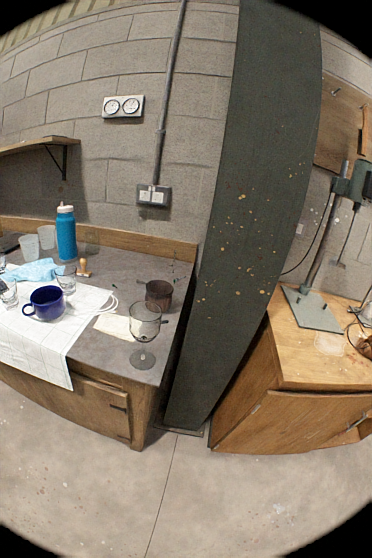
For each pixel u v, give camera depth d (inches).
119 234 40.28
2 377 33.61
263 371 24.37
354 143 21.95
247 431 26.77
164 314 25.96
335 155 24.46
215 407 43.34
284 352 21.95
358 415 21.54
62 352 18.26
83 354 18.71
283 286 36.08
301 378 18.49
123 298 27.69
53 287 22.84
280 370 19.84
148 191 34.39
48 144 28.71
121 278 32.06
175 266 38.04
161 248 39.93
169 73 23.76
